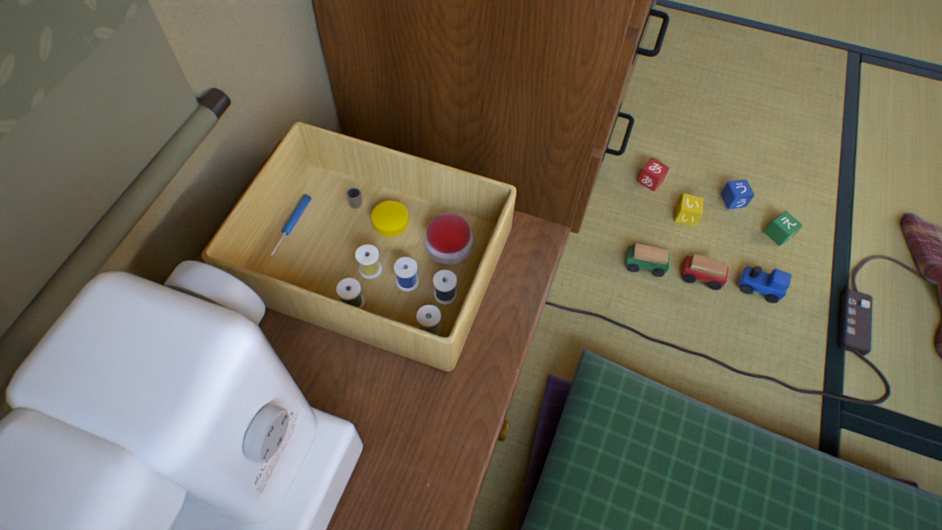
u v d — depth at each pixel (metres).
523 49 0.740
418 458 0.583
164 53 0.571
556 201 0.954
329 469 0.505
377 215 0.704
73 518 0.296
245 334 0.354
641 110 1.299
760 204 1.177
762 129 1.278
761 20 1.461
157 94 0.580
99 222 0.561
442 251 0.669
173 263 0.701
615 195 1.181
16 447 0.312
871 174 1.221
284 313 0.653
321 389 0.616
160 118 0.594
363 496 0.565
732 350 1.019
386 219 0.702
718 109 1.305
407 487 0.569
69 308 0.355
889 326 1.048
